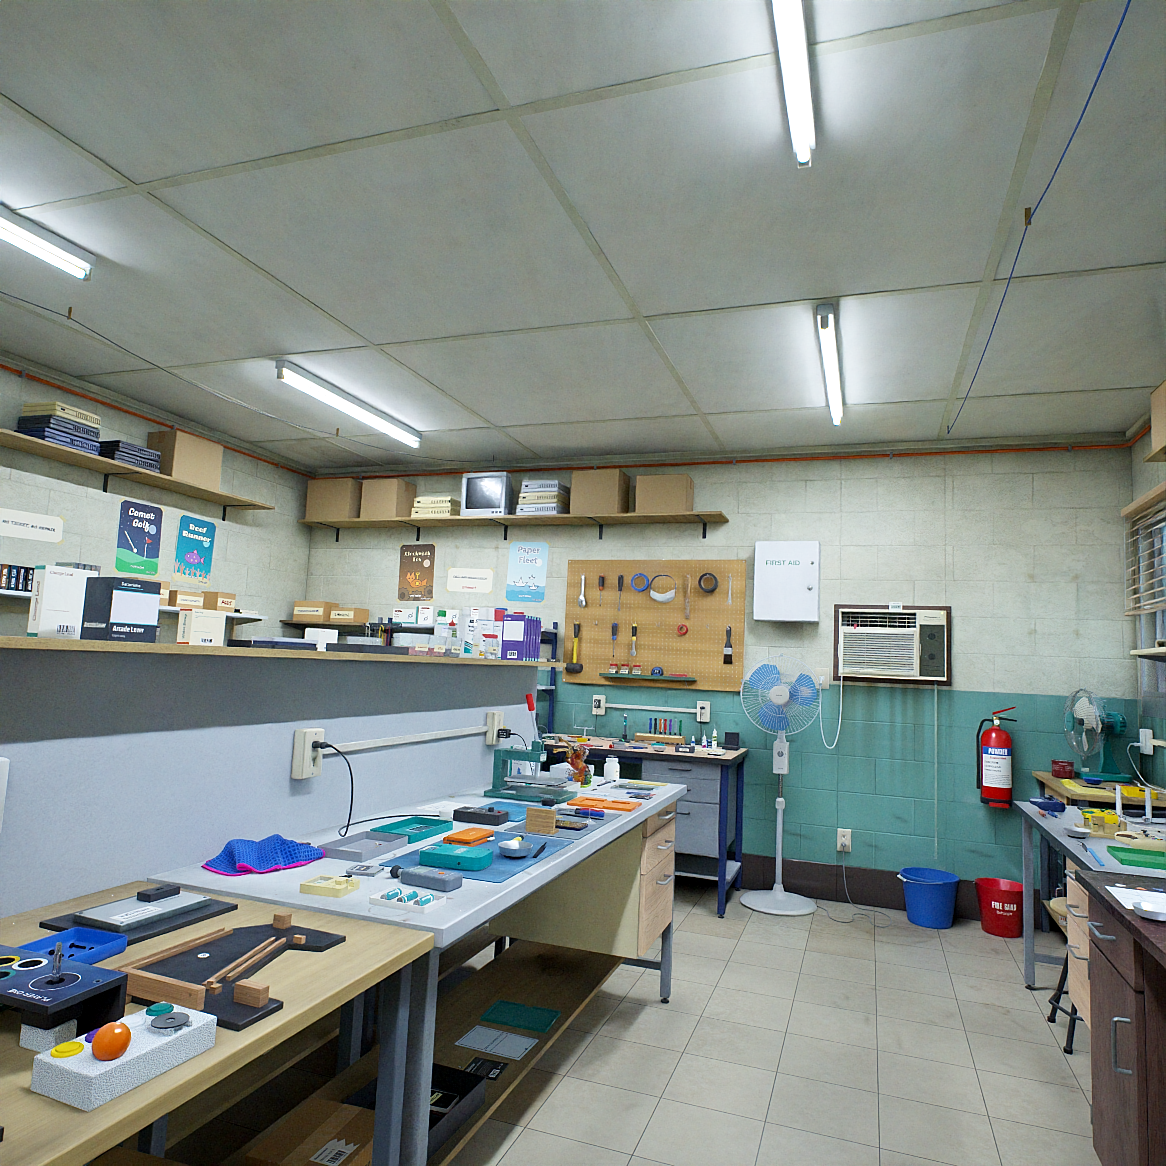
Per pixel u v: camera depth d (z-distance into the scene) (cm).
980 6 161.1
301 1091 228.2
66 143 218.3
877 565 458.3
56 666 137.2
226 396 431.5
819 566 461.1
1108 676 414.5
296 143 214.6
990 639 434.6
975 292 279.3
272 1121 213.0
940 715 438.5
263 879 156.7
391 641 558.8
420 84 190.3
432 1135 175.4
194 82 193.2
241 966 109.5
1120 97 184.1
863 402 396.4
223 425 490.1
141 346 366.2
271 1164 150.6
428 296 302.0
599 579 506.5
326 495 560.8
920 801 436.8
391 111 200.2
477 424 463.6
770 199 230.0
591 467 521.3
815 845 452.0
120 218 256.6
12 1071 83.1
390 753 233.4
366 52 181.0
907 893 413.6
